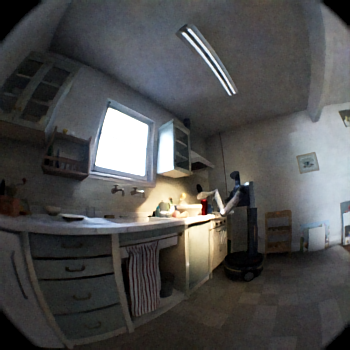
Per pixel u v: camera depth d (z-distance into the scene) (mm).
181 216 1252
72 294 357
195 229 1302
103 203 1156
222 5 493
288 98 1619
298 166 1816
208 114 2334
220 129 2838
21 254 221
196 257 1249
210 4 503
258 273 1174
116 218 1144
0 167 374
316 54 552
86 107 1095
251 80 1456
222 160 2848
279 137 2113
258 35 752
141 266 781
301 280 783
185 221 1129
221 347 336
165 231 978
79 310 334
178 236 1194
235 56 1121
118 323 457
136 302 626
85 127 1090
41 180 710
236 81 1523
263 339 295
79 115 1034
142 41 935
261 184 2249
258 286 1007
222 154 2829
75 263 447
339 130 1239
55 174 802
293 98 1580
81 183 1012
